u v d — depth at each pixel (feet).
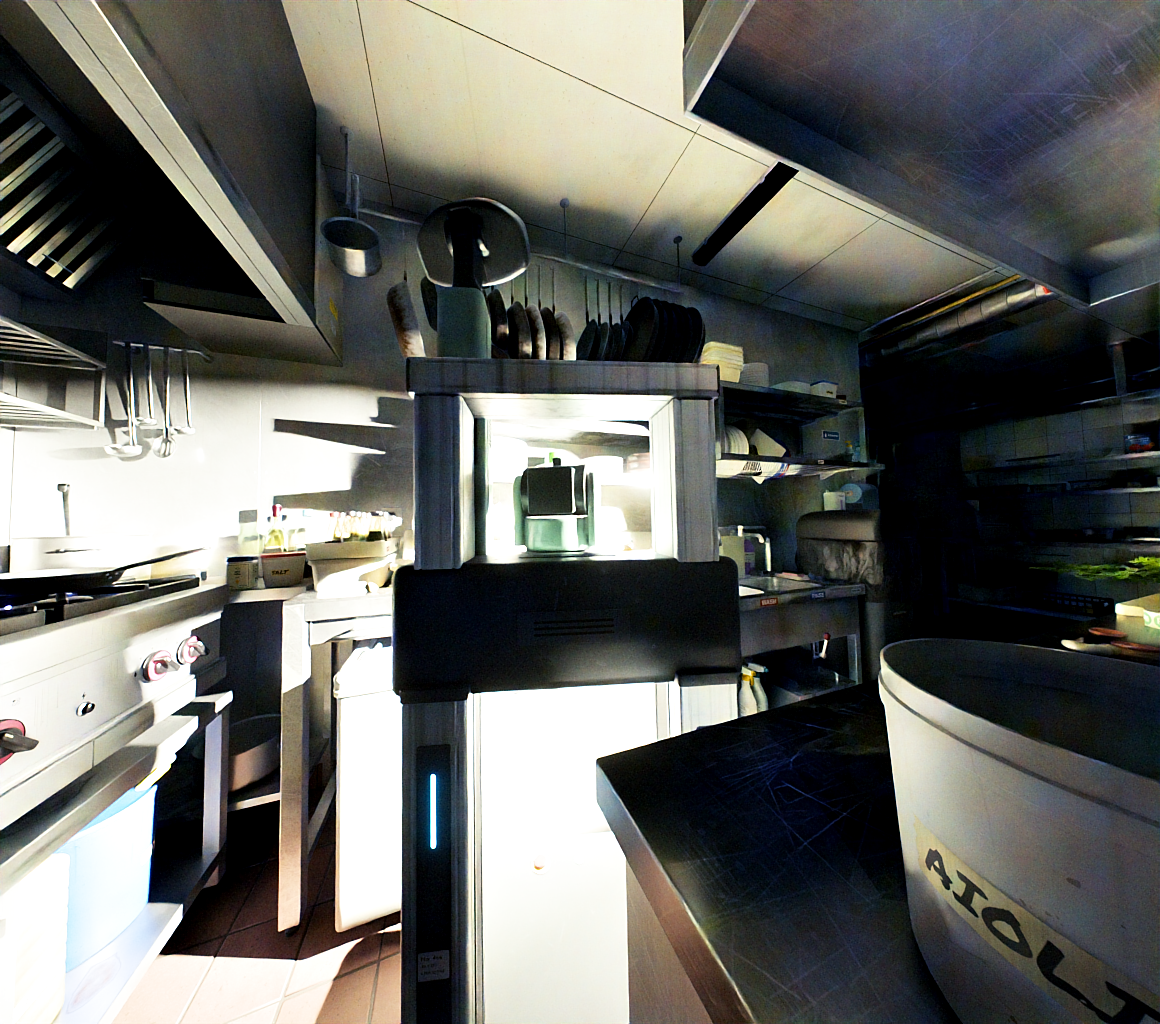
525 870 2.675
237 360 4.519
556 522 2.112
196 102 2.100
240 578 3.647
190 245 3.554
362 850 2.859
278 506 4.368
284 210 3.225
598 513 2.248
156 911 2.801
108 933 2.585
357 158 4.570
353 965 2.753
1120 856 0.317
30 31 2.756
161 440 4.091
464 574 1.369
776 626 5.084
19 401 3.115
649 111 4.109
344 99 3.935
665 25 3.394
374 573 3.616
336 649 4.752
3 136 3.017
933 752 0.453
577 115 4.131
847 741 1.007
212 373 4.424
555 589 1.394
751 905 0.585
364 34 3.416
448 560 1.379
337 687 2.846
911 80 0.815
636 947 0.767
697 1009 0.578
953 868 0.435
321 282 4.104
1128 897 0.314
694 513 1.475
